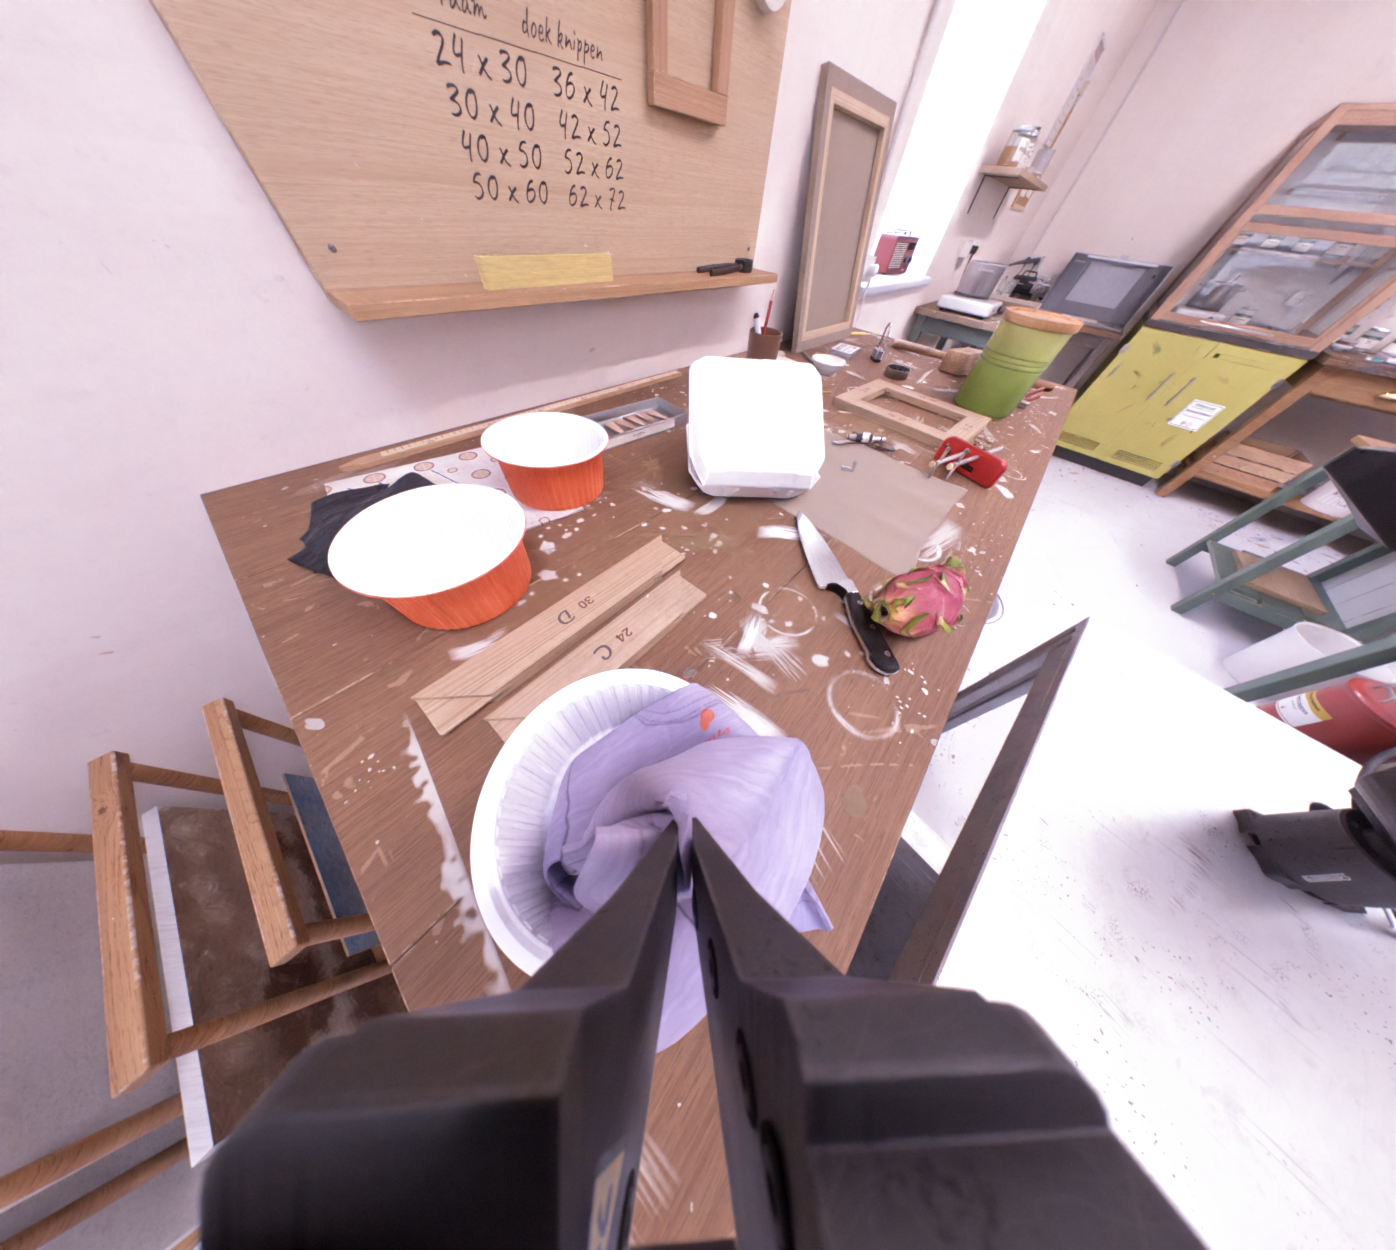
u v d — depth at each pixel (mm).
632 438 603
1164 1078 203
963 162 1451
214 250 350
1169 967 235
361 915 462
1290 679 1046
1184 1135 190
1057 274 2679
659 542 418
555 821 220
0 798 450
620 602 358
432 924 207
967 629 395
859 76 794
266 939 367
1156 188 2244
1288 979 236
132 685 481
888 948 673
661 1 462
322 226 378
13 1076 375
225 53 296
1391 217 1632
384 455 502
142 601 445
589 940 57
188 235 337
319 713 277
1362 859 239
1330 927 257
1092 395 2526
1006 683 537
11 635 389
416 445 526
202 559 463
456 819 240
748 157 689
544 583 384
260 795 457
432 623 320
